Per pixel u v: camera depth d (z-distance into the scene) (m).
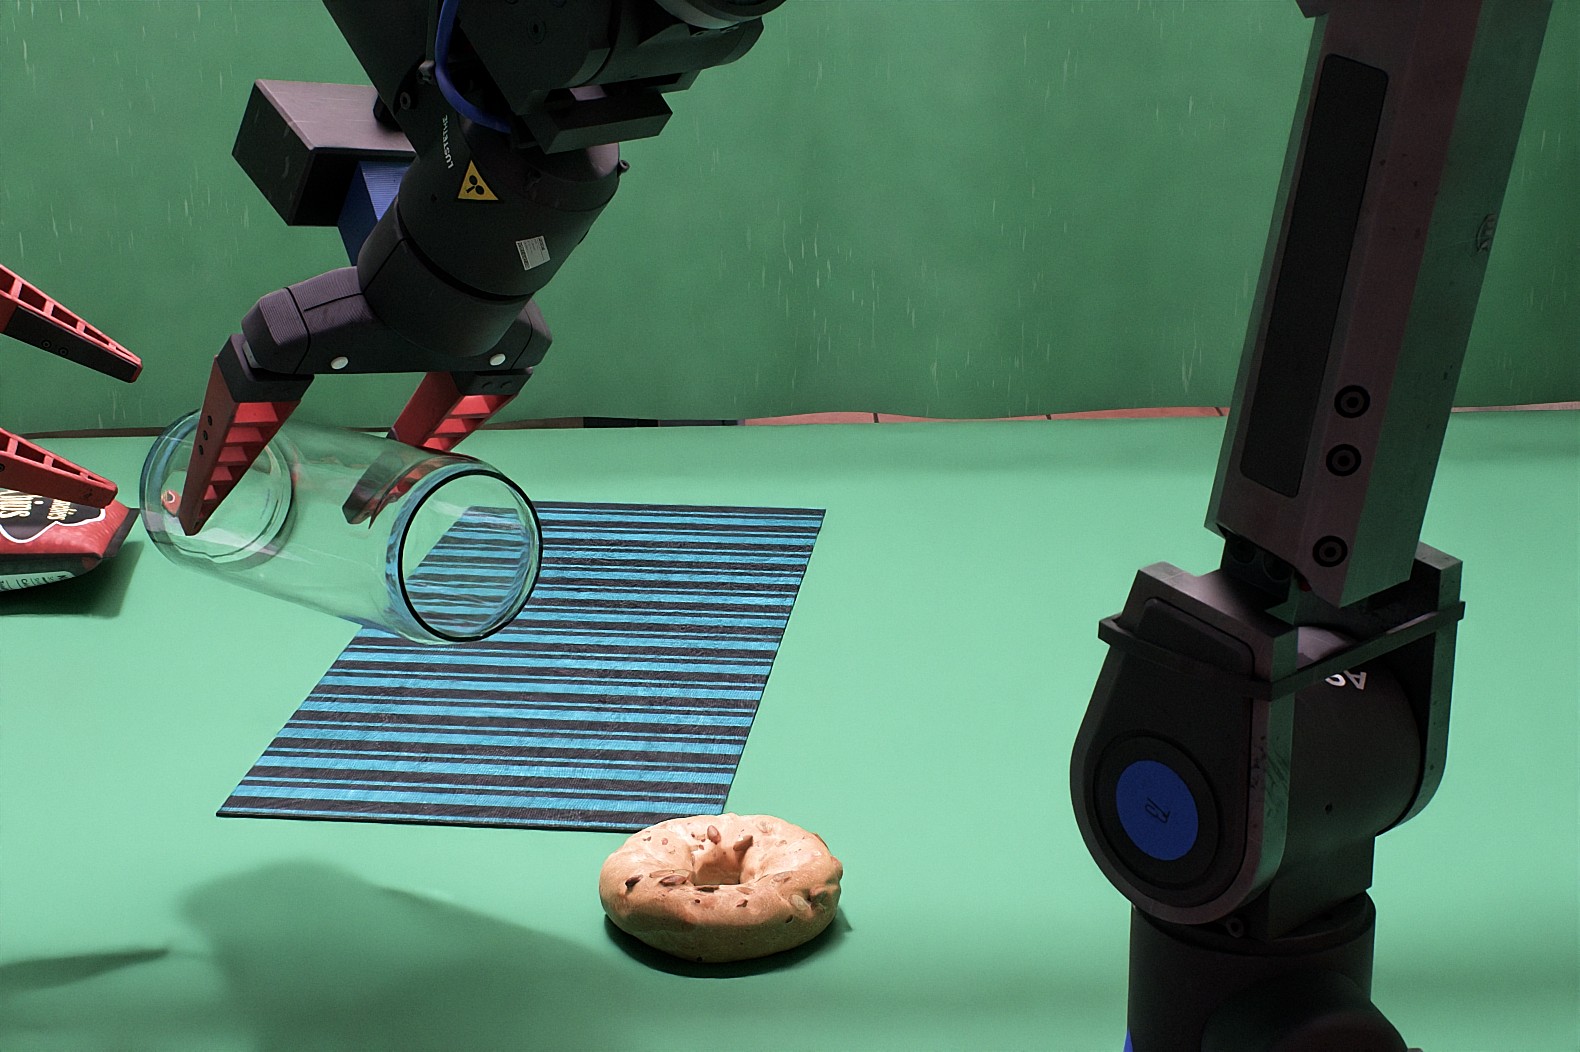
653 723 1.169
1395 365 0.620
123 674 1.236
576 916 0.993
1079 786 0.689
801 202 1.610
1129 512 1.457
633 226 1.609
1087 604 1.316
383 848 1.052
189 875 1.030
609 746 1.145
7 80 1.562
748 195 1.600
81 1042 0.906
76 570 1.310
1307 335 0.625
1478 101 0.598
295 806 1.088
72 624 1.302
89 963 0.961
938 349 1.627
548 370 1.639
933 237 1.607
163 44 1.566
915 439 1.597
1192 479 1.514
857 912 0.994
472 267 0.858
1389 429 0.630
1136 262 1.629
